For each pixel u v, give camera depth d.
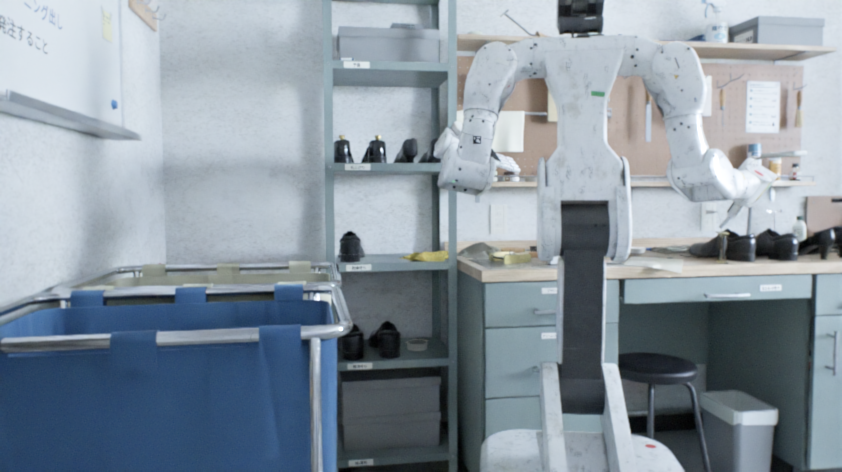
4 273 1.222
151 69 2.292
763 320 2.435
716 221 2.806
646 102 2.656
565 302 1.581
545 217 1.541
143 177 2.171
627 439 1.460
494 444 1.731
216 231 2.483
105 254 1.785
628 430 1.478
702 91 1.531
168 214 2.451
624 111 2.685
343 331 0.979
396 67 2.185
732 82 2.753
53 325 1.290
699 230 2.796
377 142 2.226
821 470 2.322
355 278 2.577
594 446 1.588
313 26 2.491
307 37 2.490
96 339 0.898
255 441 0.973
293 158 2.510
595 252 1.556
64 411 0.920
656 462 1.610
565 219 1.547
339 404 2.599
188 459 0.957
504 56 1.577
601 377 1.600
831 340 2.192
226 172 2.475
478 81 1.569
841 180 2.888
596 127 1.562
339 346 2.386
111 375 0.928
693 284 2.100
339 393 2.596
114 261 1.860
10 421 0.908
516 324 2.015
